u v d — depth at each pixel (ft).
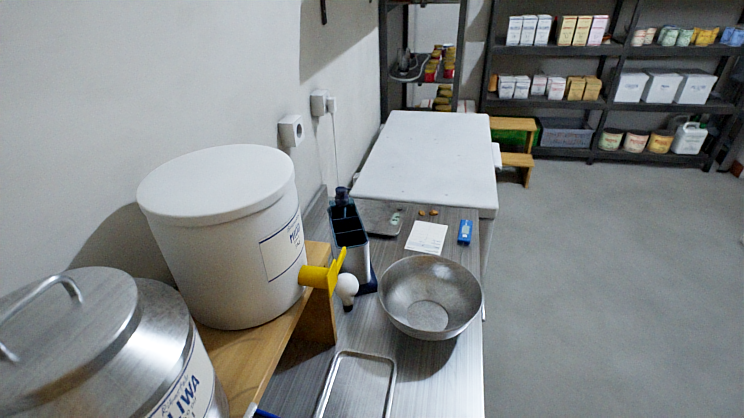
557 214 8.839
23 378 0.832
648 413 4.985
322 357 2.655
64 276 1.003
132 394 0.927
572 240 8.022
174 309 1.147
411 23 10.607
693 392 5.201
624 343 5.880
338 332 2.829
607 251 7.690
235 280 1.571
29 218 1.356
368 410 2.322
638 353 5.727
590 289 6.841
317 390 2.452
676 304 6.489
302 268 1.840
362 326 2.868
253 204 1.438
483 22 10.774
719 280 6.921
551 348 5.848
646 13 9.853
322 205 4.320
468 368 2.545
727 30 8.926
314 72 3.872
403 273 3.063
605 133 10.511
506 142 11.174
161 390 0.976
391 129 6.275
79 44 1.475
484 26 10.823
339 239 3.047
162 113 1.921
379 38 6.732
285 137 3.226
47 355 0.880
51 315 0.982
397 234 3.814
